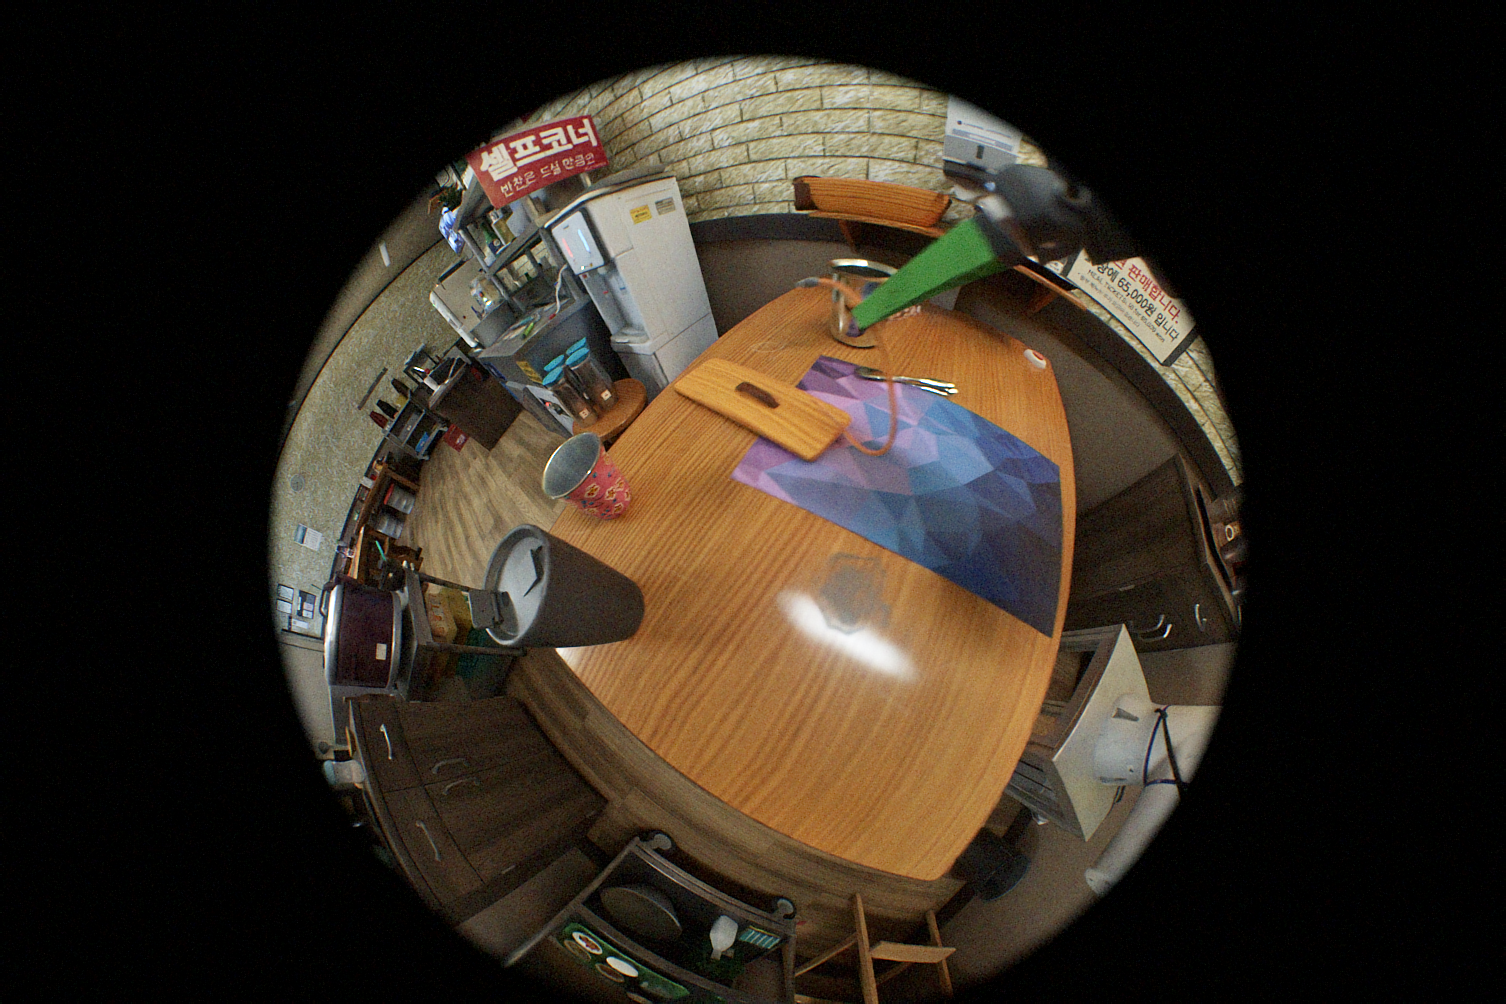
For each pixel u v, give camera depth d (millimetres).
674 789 763
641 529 299
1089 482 494
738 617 253
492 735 588
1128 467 332
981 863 345
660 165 248
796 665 232
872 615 237
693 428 342
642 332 723
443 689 749
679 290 665
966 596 228
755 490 296
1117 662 210
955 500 261
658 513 303
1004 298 325
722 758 208
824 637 237
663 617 261
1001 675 194
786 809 183
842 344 378
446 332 1668
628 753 826
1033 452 267
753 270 634
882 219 253
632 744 839
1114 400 268
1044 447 270
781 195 352
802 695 222
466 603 903
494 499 1433
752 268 627
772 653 238
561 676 959
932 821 153
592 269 455
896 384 329
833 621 241
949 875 445
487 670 885
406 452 1973
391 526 1629
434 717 418
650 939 272
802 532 273
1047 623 197
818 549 265
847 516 270
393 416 1501
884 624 233
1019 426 287
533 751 684
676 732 221
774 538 275
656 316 671
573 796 623
